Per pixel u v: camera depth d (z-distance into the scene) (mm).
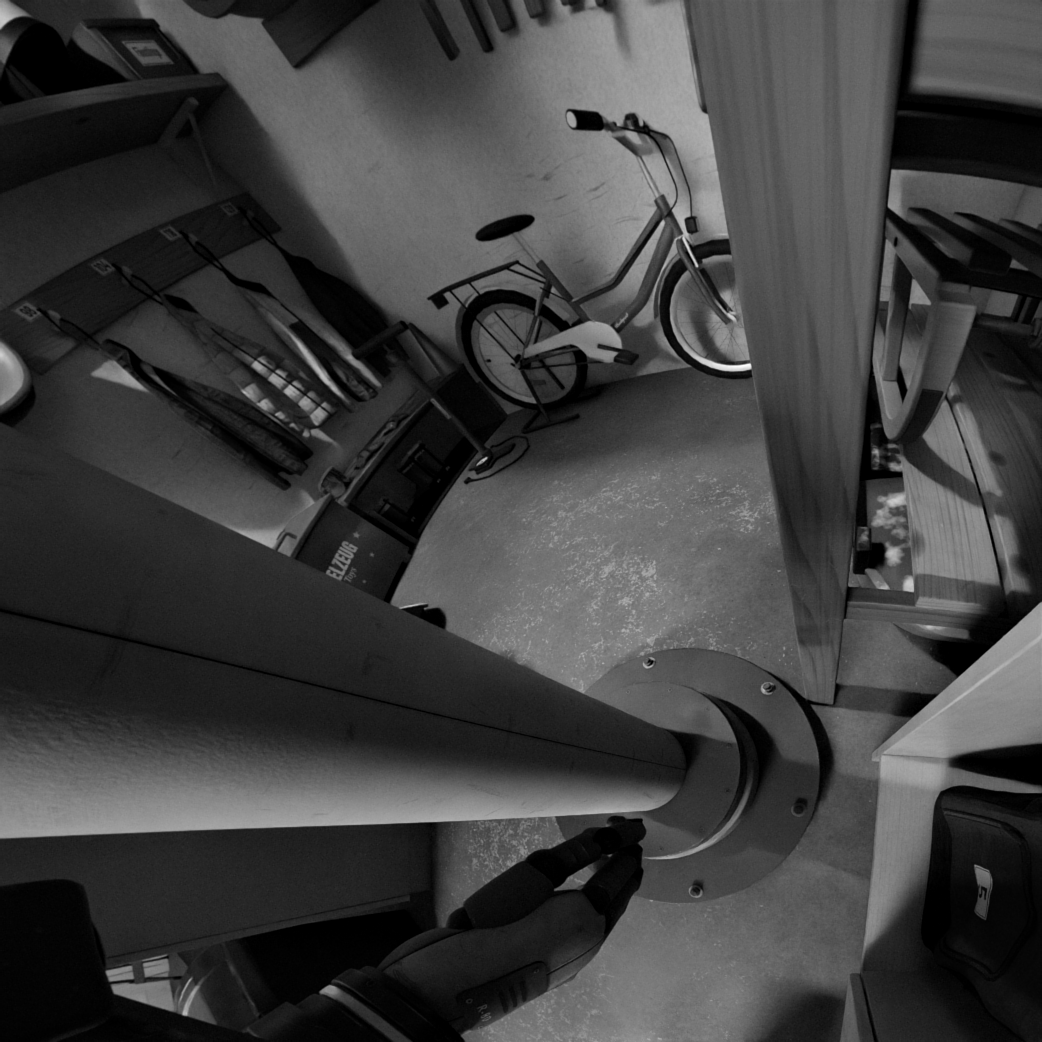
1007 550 291
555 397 771
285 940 304
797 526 193
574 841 154
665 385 842
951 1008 375
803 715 607
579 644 694
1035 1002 228
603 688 628
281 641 54
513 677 196
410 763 121
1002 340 373
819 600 288
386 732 104
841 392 95
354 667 84
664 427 791
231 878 209
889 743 471
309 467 424
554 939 119
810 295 52
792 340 70
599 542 729
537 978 110
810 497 166
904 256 113
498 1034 592
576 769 262
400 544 724
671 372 860
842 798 635
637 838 185
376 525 642
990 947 334
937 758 530
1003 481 304
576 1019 597
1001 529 295
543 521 757
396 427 523
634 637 688
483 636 715
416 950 77
